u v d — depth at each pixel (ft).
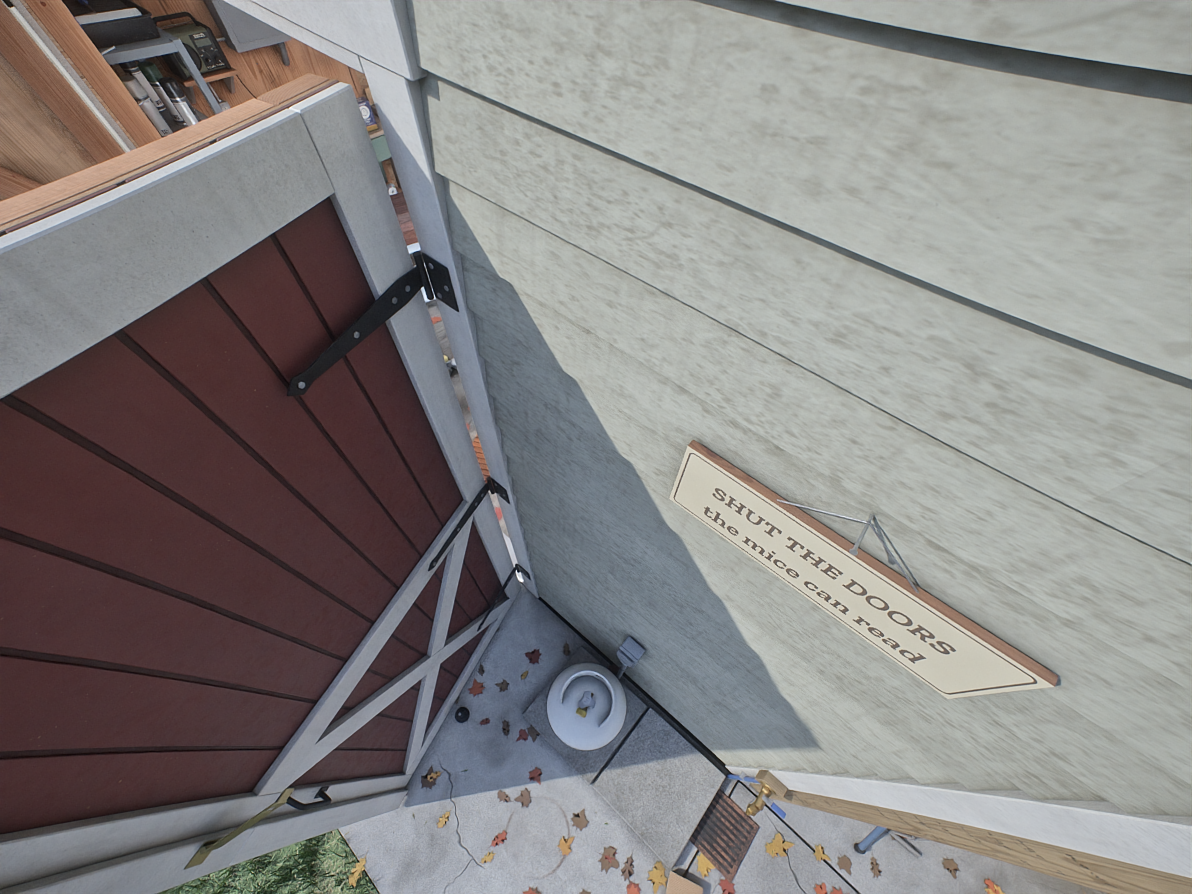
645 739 6.443
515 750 6.471
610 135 1.369
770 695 3.509
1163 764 1.537
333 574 3.144
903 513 1.547
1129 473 1.078
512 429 3.499
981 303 1.029
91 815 2.269
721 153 1.198
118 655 2.044
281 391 2.233
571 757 6.323
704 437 2.026
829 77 0.982
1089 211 0.865
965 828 2.842
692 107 1.182
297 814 3.795
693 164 1.260
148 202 1.491
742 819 6.076
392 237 2.397
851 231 1.109
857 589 1.879
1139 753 1.612
